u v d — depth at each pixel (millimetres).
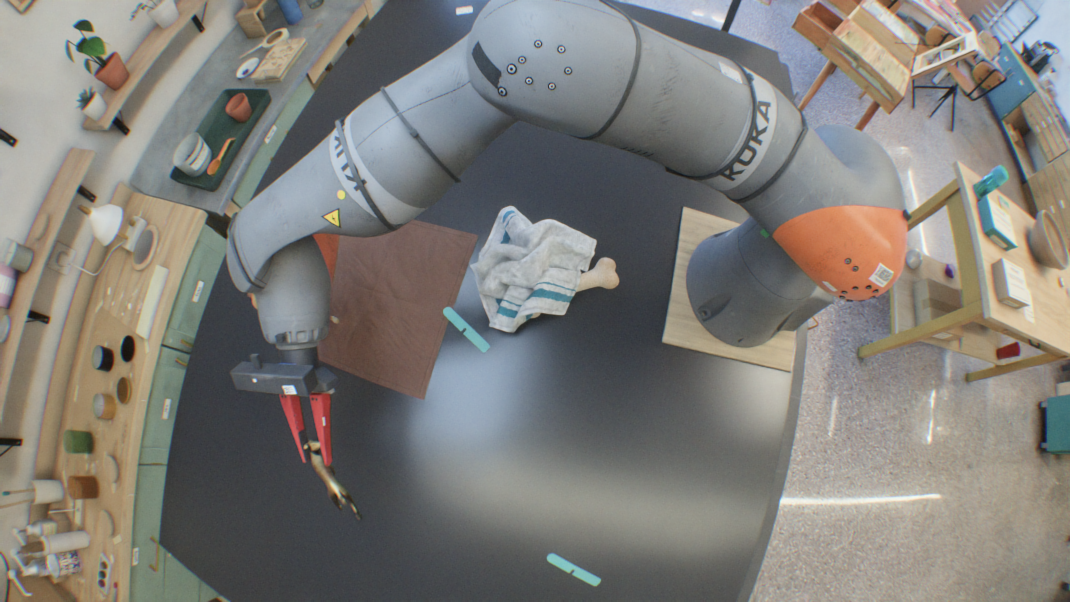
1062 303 771
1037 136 1815
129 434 624
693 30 1050
